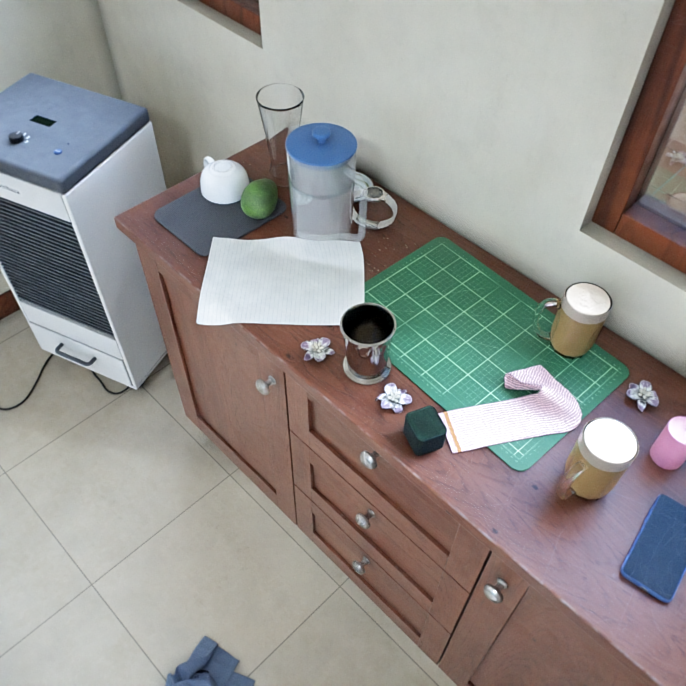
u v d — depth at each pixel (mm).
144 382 2160
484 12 1058
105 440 2024
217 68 1681
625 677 946
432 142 1292
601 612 906
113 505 1896
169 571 1784
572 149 1080
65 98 1652
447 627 1348
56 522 1860
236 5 1547
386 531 1299
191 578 1774
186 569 1789
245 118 1714
